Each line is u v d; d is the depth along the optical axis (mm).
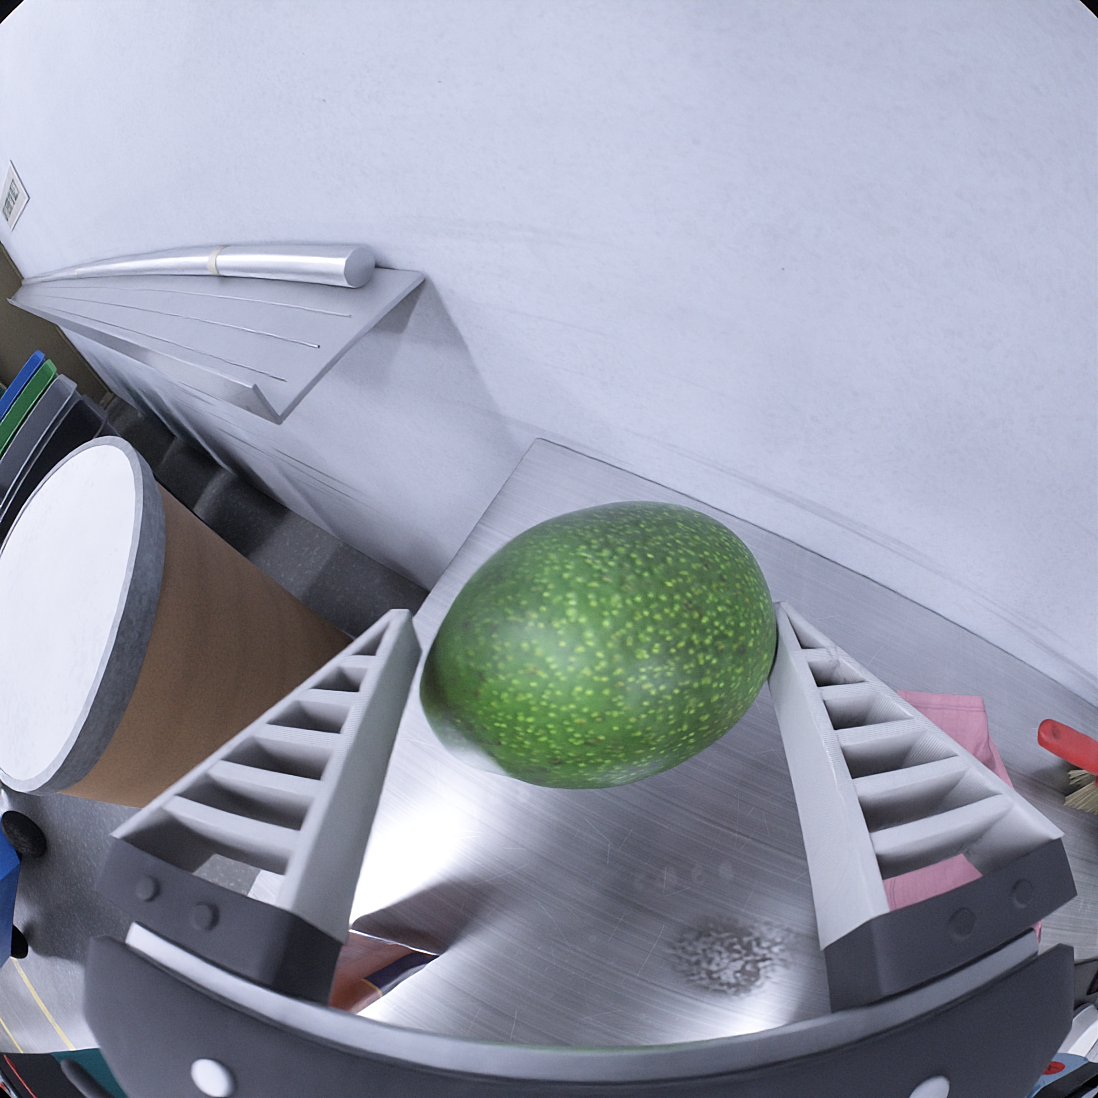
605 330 299
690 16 108
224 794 71
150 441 1900
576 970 256
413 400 505
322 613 1396
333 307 318
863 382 226
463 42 152
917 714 68
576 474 422
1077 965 129
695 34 115
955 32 51
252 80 192
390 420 576
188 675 551
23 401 1182
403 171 247
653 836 294
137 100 208
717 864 280
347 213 299
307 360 293
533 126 190
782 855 275
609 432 390
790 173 155
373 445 673
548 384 376
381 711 87
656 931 264
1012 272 122
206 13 123
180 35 139
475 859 298
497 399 429
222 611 645
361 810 74
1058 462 170
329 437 743
